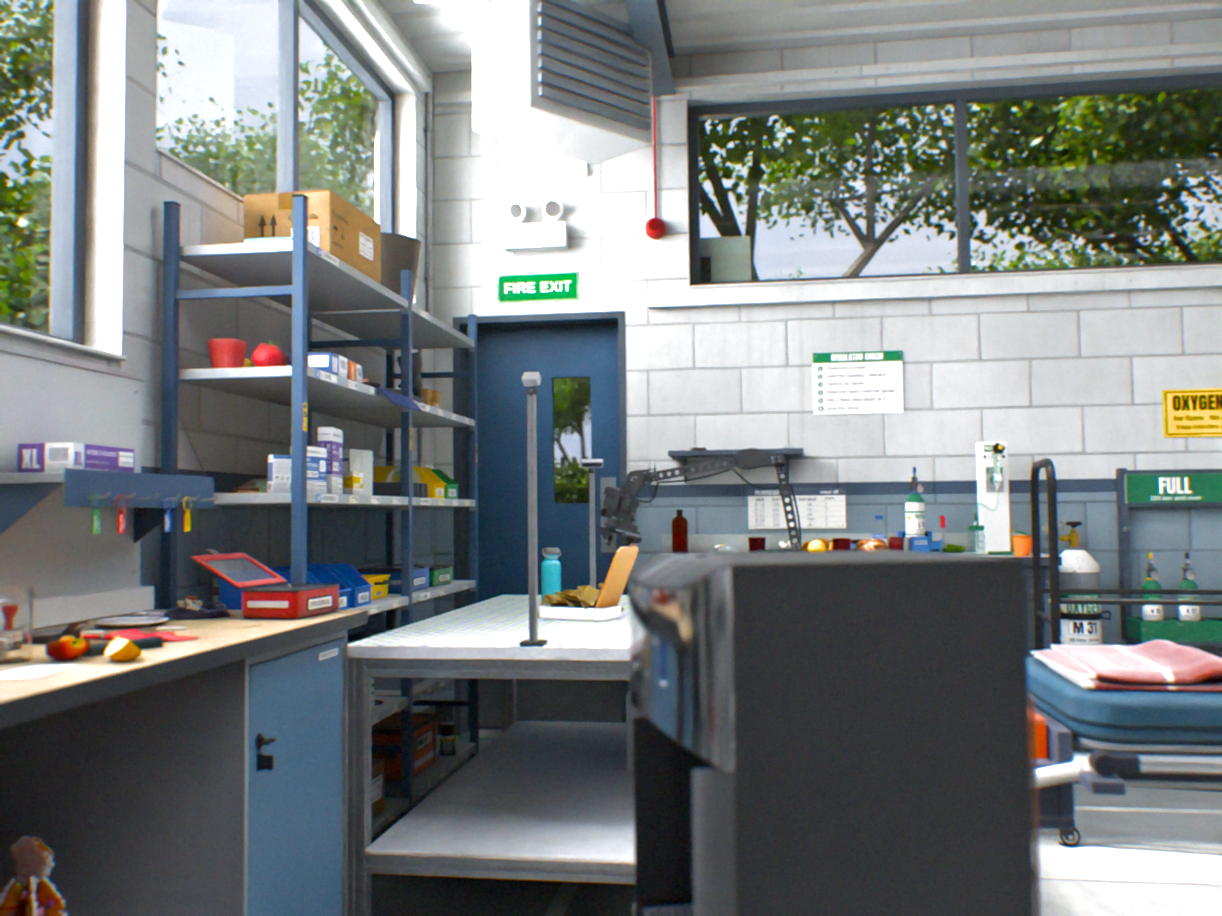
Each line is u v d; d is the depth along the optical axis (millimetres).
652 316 5294
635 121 4711
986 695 1123
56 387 2441
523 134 4676
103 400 2617
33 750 2197
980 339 5070
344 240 3253
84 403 2542
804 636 1089
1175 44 4957
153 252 2913
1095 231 11638
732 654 1074
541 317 5369
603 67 4596
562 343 5508
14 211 10719
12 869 2191
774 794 1075
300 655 2397
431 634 3036
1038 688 1936
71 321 2724
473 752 4494
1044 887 3105
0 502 2188
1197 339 4930
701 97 5312
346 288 3371
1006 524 4751
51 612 2349
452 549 5382
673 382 5265
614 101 4631
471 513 4553
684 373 5259
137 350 2830
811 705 1086
